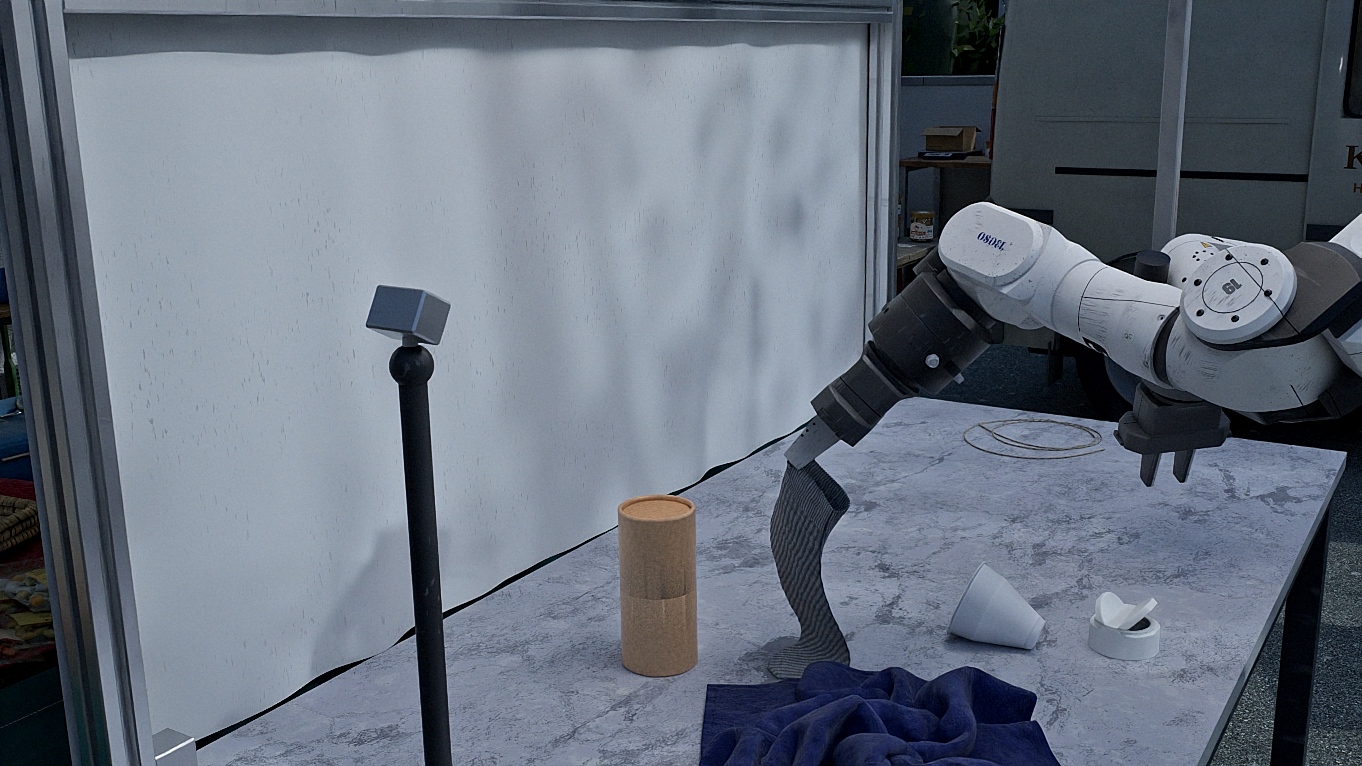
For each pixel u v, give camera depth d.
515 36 1.430
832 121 2.091
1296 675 1.980
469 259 1.396
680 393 1.795
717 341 1.876
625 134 1.624
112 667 1.030
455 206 1.369
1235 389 0.946
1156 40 4.426
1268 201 4.324
